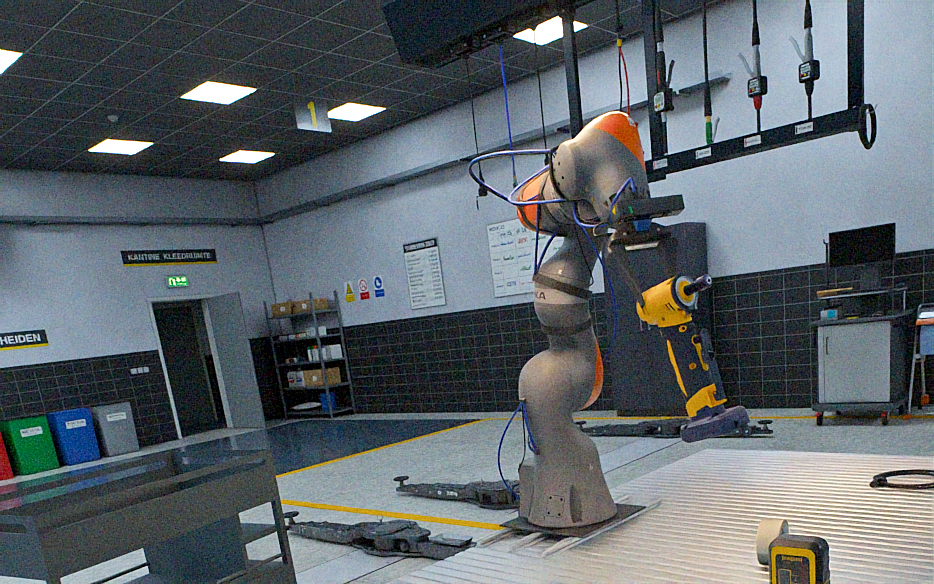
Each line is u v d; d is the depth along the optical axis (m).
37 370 10.342
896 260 6.856
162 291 11.551
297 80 7.917
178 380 13.611
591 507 1.945
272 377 13.074
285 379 13.271
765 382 7.924
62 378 10.584
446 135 9.746
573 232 1.781
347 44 7.098
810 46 3.245
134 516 2.076
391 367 11.579
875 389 6.397
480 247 9.874
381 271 11.175
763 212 7.493
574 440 1.921
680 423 6.943
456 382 10.784
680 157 3.668
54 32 6.079
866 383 6.430
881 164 6.739
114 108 8.082
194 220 11.612
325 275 12.012
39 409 10.395
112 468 2.548
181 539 2.536
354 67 7.739
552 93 8.624
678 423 6.956
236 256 12.419
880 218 6.856
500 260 9.704
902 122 6.556
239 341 11.784
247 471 2.417
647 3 3.702
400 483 6.016
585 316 1.865
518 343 9.882
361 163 10.851
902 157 6.624
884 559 1.545
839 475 2.228
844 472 2.253
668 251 1.344
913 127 6.515
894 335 6.309
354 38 6.966
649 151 8.074
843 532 1.734
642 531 1.927
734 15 7.187
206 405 14.045
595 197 1.373
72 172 10.496
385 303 11.301
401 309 11.117
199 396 13.930
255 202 12.603
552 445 1.922
